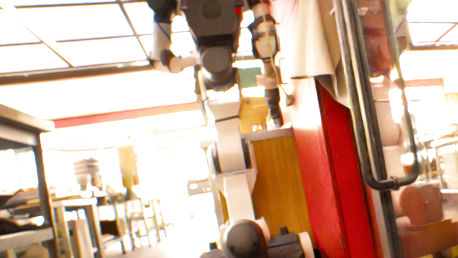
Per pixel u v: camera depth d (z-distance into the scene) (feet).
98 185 11.035
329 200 4.748
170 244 12.513
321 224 5.433
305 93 5.031
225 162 4.851
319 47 3.708
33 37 11.759
